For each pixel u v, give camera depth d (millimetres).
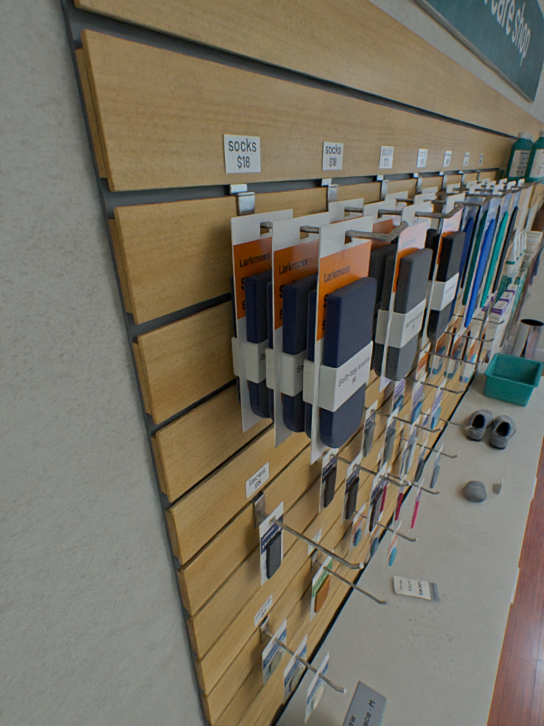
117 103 260
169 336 348
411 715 935
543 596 1851
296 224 341
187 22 285
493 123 1113
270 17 347
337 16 423
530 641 1677
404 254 454
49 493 315
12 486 289
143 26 263
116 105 260
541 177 1338
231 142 347
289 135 409
